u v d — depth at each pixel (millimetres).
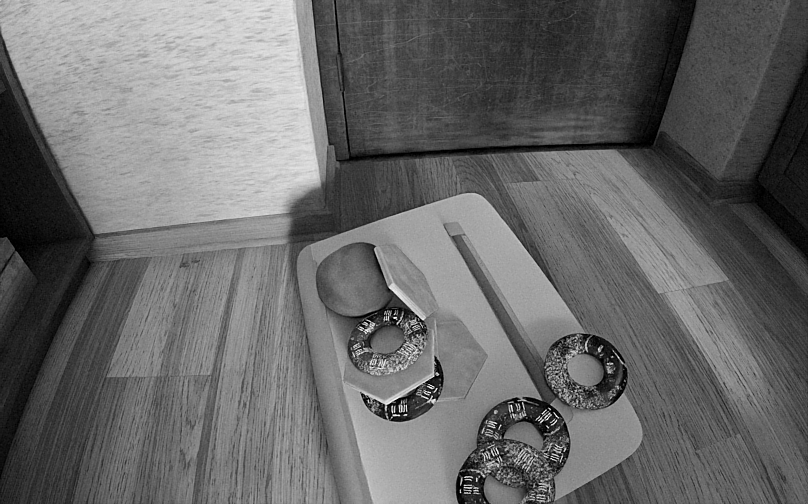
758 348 568
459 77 903
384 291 517
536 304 524
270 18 538
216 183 709
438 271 598
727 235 786
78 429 494
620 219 831
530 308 522
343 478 424
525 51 872
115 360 589
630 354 586
